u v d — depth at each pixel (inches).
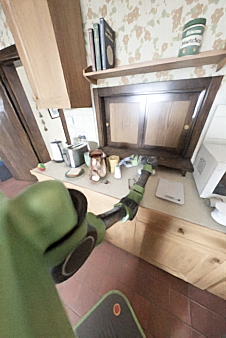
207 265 27.11
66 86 30.78
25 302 2.76
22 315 2.50
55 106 35.62
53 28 24.95
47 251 5.95
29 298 2.93
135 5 25.79
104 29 25.83
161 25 25.66
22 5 25.16
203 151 30.23
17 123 64.95
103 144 49.94
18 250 4.03
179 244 27.90
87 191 31.24
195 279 32.54
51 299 3.69
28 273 3.60
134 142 46.62
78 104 36.02
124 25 28.19
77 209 8.40
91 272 41.22
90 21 30.57
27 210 5.77
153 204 25.60
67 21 27.52
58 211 6.23
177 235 26.32
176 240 27.31
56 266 7.20
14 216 5.46
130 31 28.27
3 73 55.08
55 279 7.42
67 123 52.54
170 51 27.10
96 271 41.44
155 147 44.62
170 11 24.15
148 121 40.99
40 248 5.51
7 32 42.33
